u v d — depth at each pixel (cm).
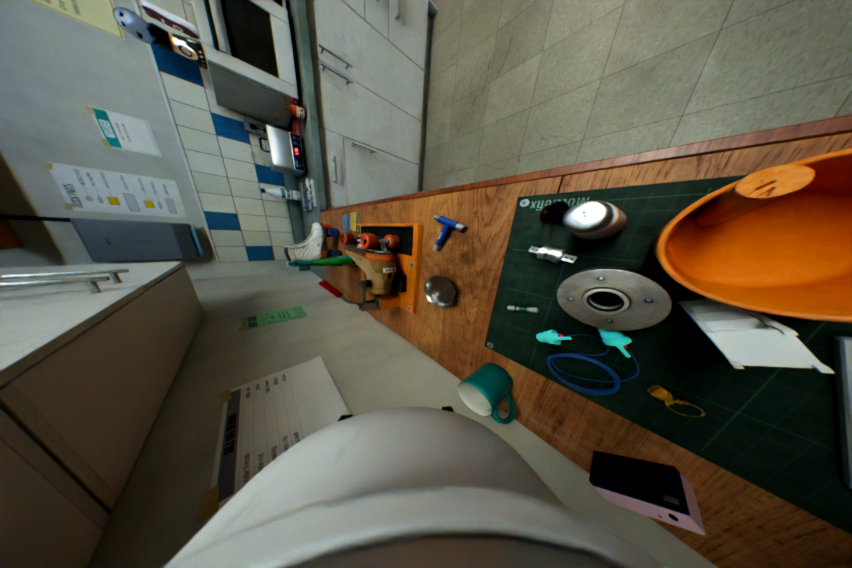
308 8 90.6
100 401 26.8
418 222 52.2
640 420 25.8
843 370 15.5
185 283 67.6
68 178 89.7
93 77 86.8
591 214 17.6
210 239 125.5
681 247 20.4
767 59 57.6
